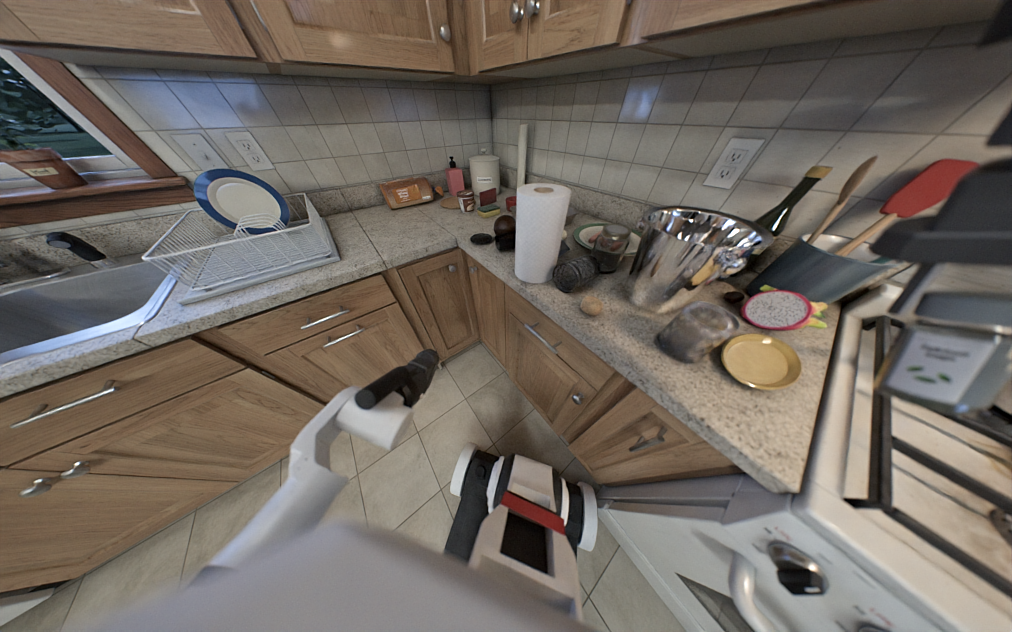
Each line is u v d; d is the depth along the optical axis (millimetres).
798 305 410
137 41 422
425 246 748
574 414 745
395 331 928
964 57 331
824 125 443
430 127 1028
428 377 504
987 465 291
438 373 1361
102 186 614
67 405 447
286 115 757
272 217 757
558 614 76
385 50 618
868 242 463
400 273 795
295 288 582
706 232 459
